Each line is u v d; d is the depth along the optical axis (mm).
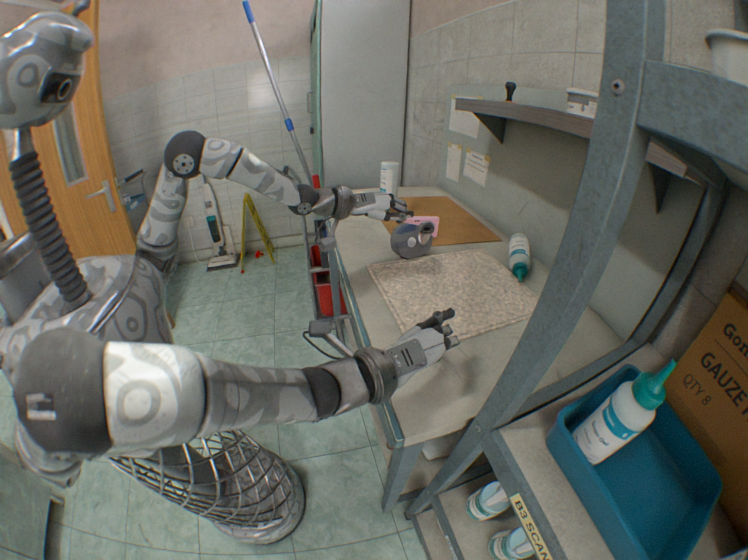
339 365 278
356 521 822
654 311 360
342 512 849
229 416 143
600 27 304
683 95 59
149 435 97
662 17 51
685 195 274
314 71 1272
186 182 334
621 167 112
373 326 491
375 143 1484
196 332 1566
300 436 1110
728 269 219
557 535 177
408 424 343
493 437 285
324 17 972
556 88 500
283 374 210
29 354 57
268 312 1761
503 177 779
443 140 1076
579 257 158
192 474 397
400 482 537
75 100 606
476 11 639
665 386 262
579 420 284
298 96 1752
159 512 686
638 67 76
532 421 298
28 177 122
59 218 874
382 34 1098
